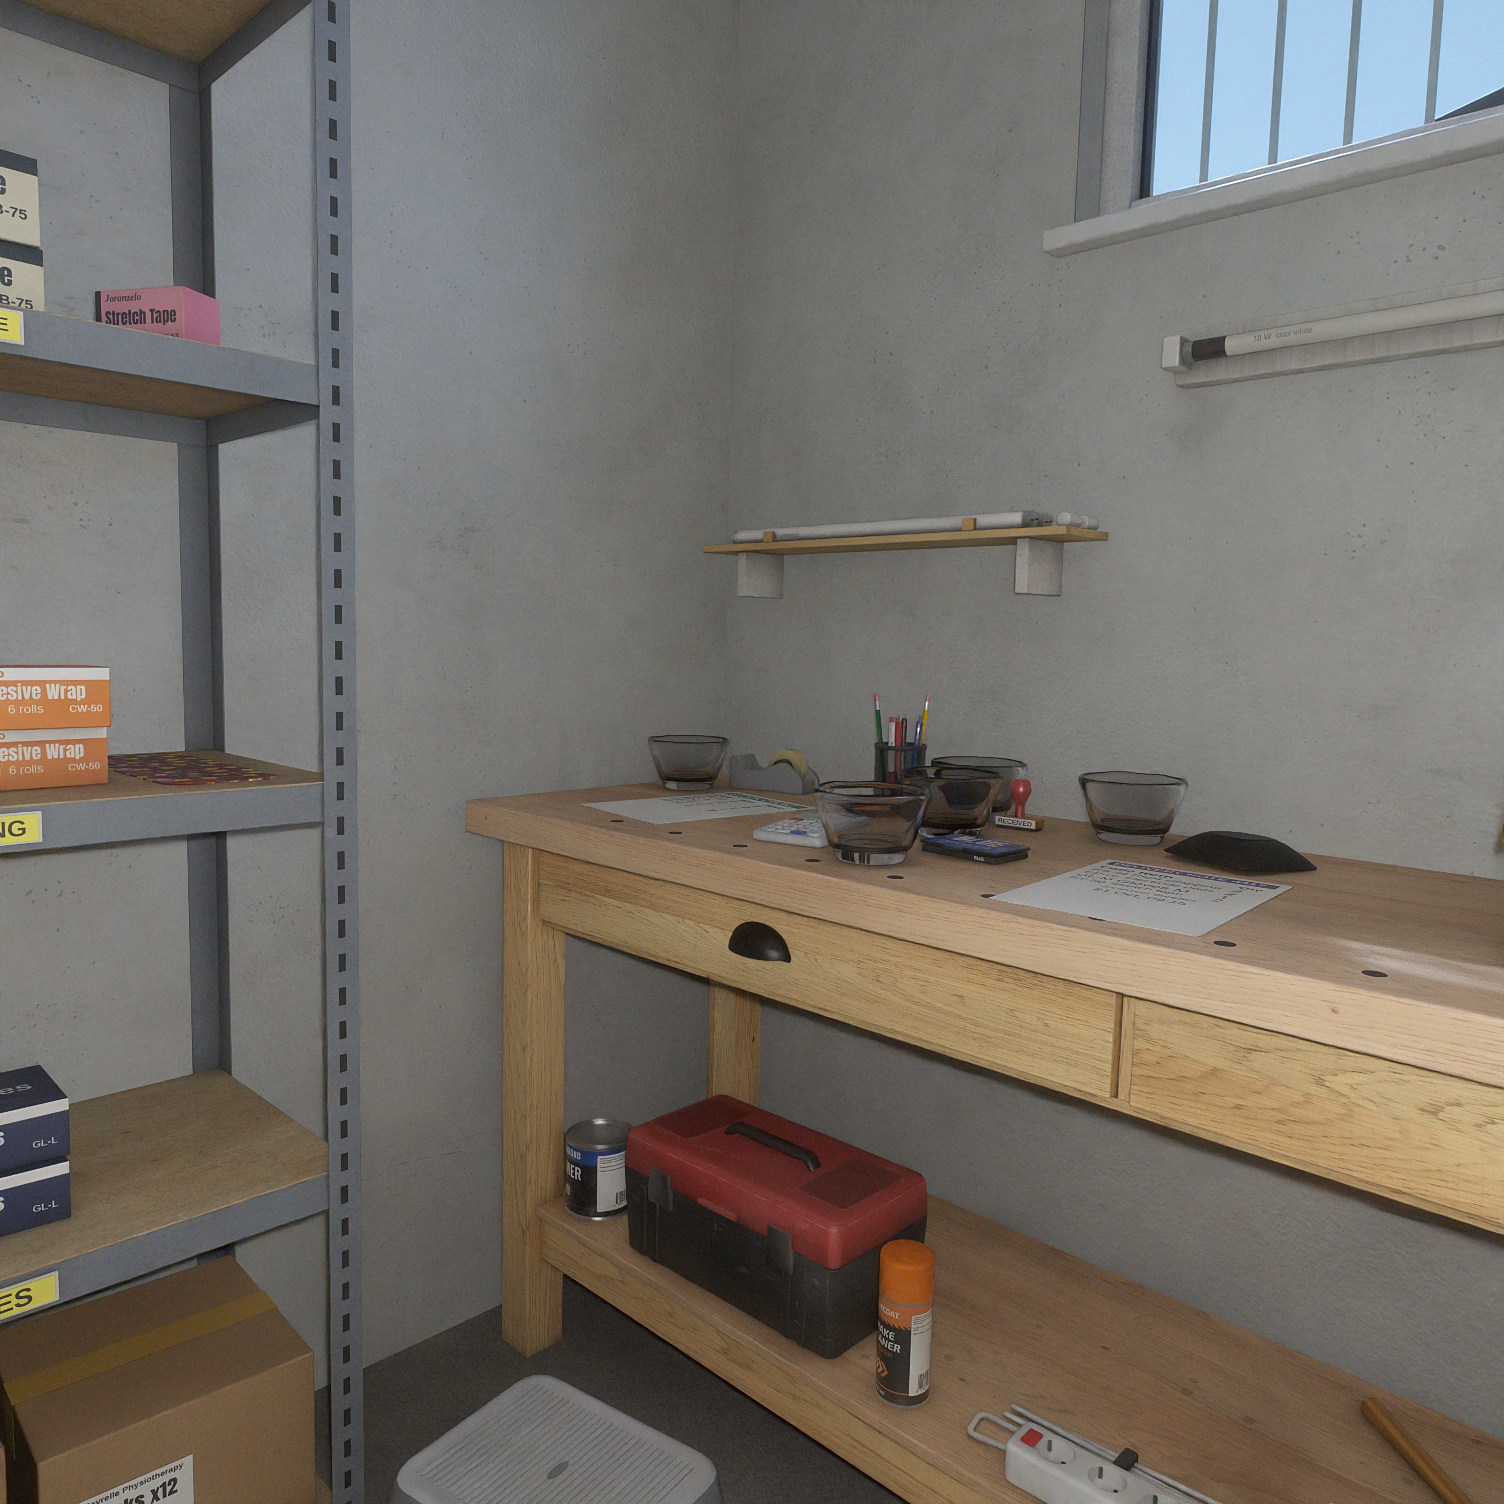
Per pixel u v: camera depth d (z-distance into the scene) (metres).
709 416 2.118
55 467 1.371
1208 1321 1.526
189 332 1.190
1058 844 1.488
